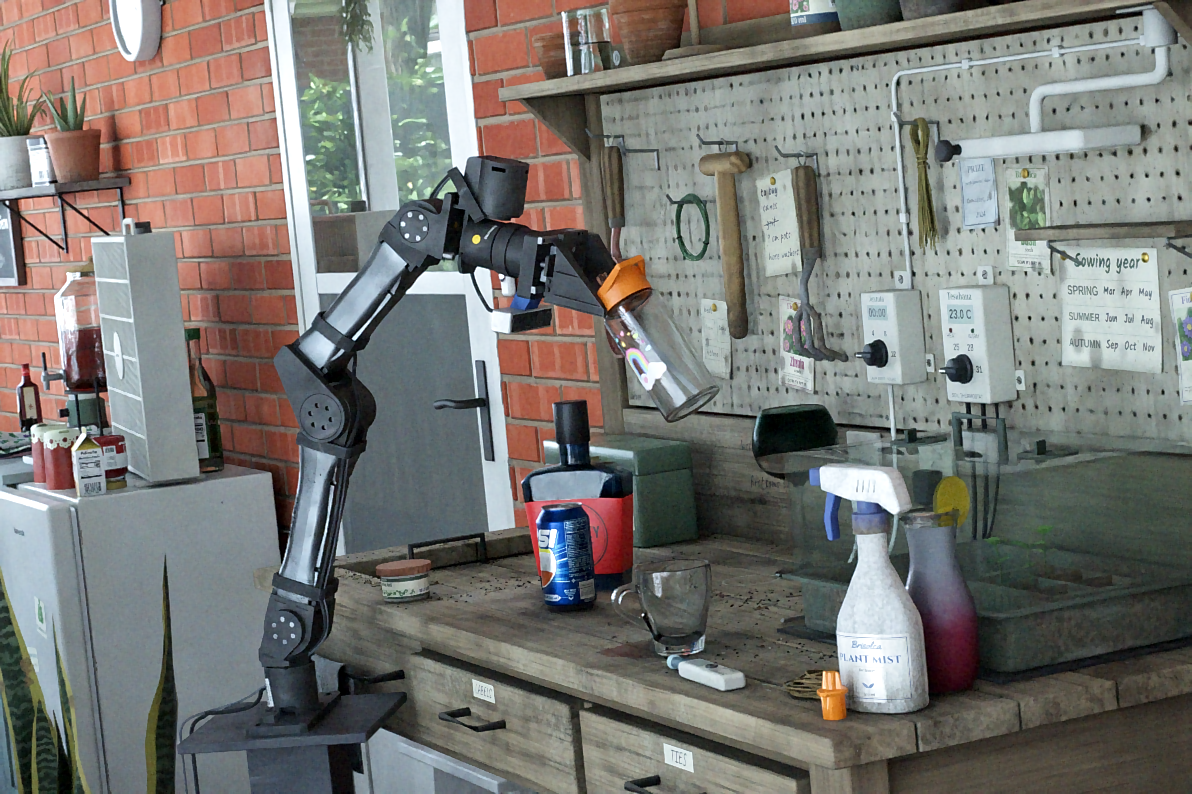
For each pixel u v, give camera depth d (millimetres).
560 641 2906
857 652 2390
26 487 5547
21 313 7192
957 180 3018
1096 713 2427
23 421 6381
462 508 4582
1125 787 2499
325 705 3171
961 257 3031
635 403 3827
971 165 2988
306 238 5105
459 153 4390
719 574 3262
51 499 5280
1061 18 2693
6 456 6010
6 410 7491
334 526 3075
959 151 2833
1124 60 2719
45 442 5386
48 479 5389
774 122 3371
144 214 6042
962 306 2968
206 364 5765
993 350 2945
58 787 3779
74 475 5256
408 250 3007
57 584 5174
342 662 3499
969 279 3022
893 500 2361
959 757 2415
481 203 2968
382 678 3285
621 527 3208
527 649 2877
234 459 5672
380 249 3021
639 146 3714
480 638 2986
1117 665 2499
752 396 3512
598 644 2865
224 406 5687
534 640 2927
